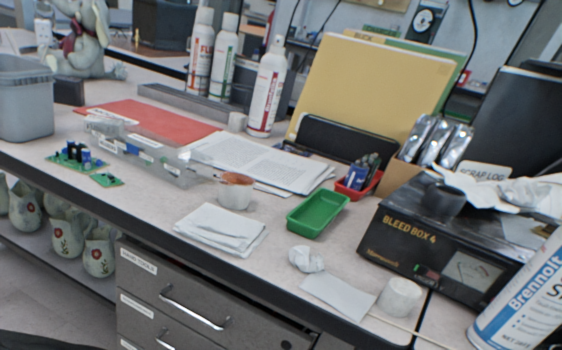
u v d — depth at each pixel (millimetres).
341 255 566
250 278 496
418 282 542
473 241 463
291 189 705
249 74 1110
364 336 447
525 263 440
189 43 1420
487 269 467
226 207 621
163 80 1262
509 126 764
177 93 1068
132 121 869
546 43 812
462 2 2846
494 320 428
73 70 1064
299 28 3121
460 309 510
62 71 1050
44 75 655
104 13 1029
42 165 633
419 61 788
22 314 1524
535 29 811
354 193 712
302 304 472
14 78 611
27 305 1566
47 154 670
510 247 467
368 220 676
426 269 509
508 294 414
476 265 473
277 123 1080
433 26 2886
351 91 855
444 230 475
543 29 805
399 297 452
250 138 932
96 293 1384
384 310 473
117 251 687
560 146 796
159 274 657
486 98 729
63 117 829
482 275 474
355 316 454
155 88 1063
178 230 531
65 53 1066
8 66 712
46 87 675
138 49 1638
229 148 826
